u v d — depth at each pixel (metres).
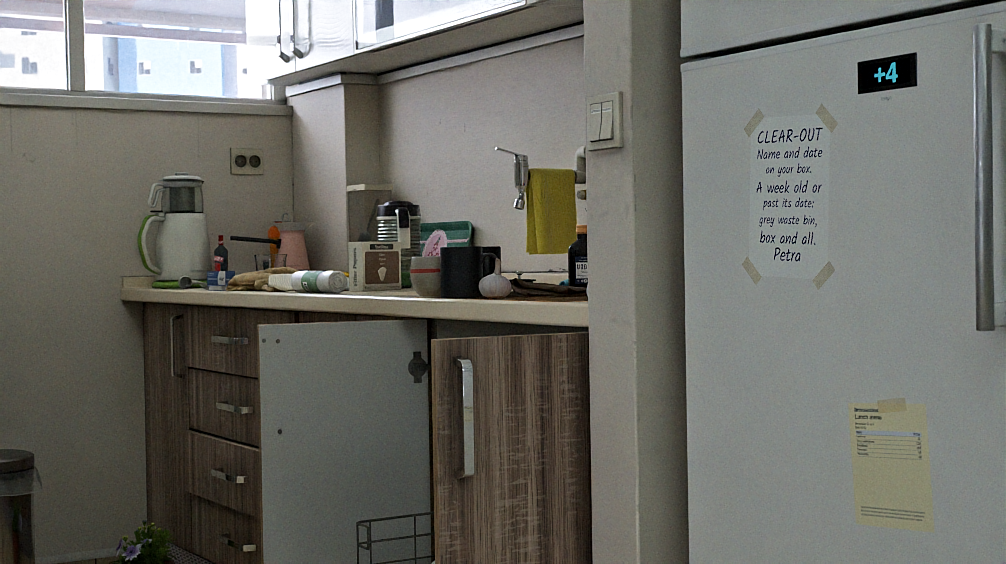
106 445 4.371
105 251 4.366
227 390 3.826
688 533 2.199
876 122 1.760
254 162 4.611
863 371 1.788
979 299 1.570
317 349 2.789
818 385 1.855
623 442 2.173
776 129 1.909
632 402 2.152
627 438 2.164
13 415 4.229
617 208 2.172
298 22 4.248
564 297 2.711
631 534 2.162
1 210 4.208
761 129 1.934
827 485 1.846
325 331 2.795
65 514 4.309
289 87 4.688
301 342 2.776
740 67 1.968
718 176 2.012
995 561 1.626
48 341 4.279
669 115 2.176
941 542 1.691
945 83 1.669
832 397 1.835
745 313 1.971
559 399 2.256
